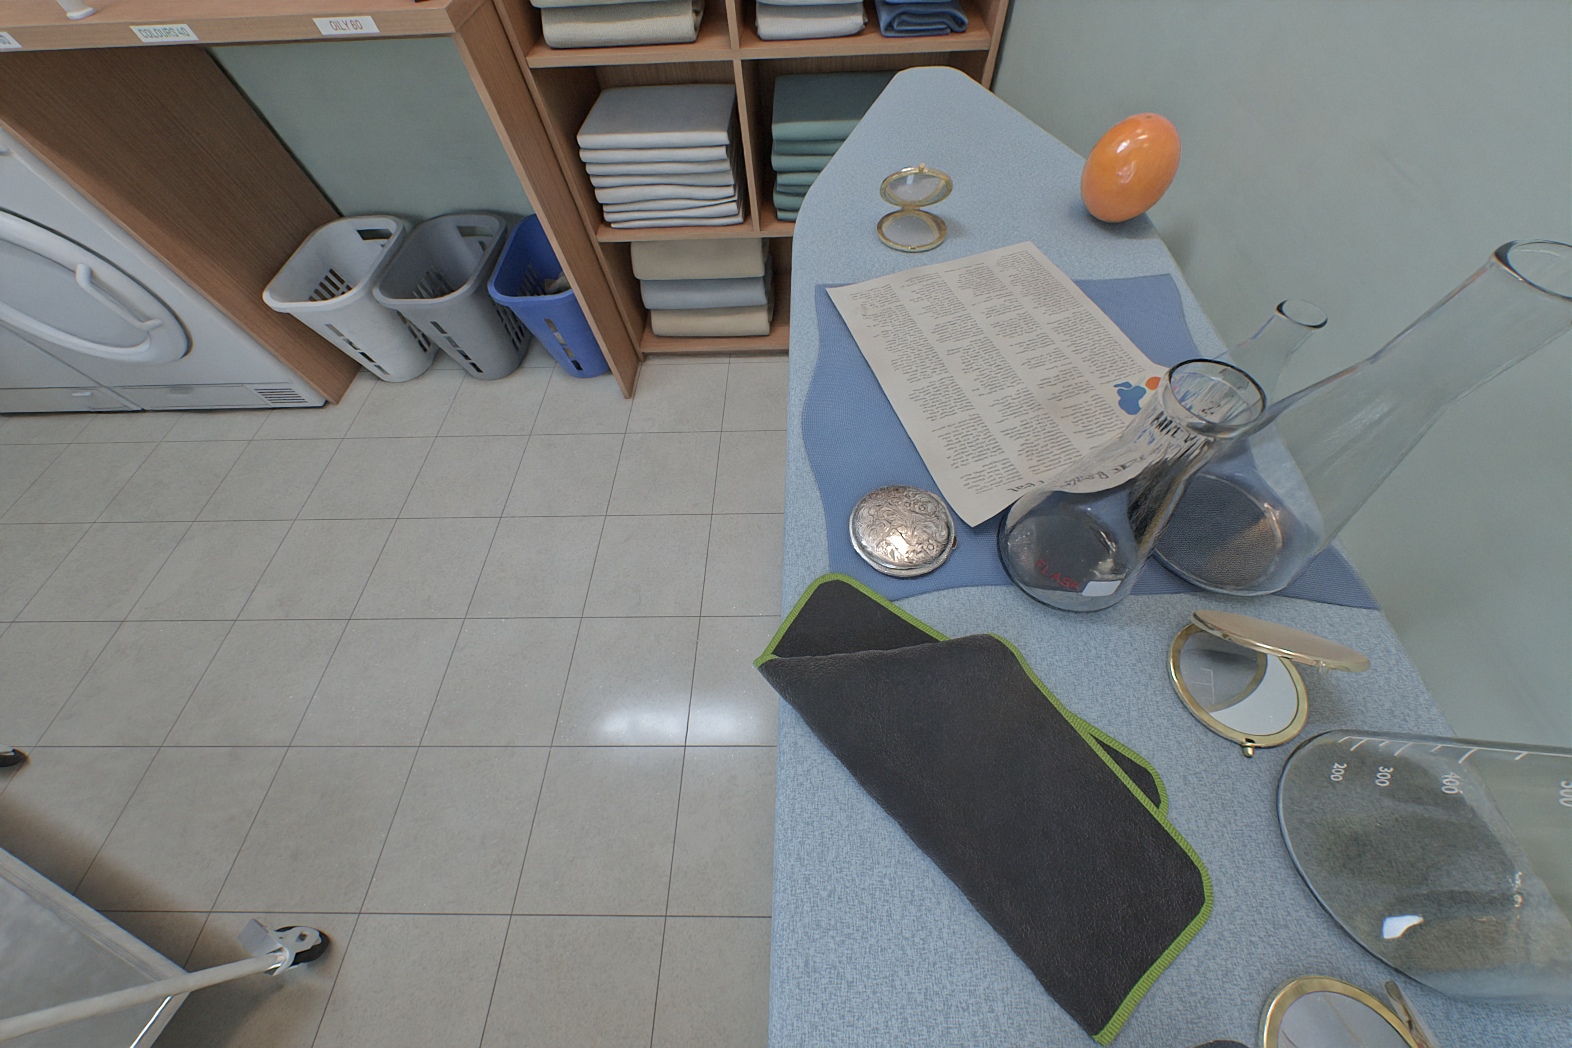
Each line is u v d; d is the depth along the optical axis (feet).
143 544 4.591
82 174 3.541
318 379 5.189
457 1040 2.862
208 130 4.277
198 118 4.209
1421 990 0.710
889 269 1.566
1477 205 0.947
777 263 5.923
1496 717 0.929
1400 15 1.068
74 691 3.934
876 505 1.092
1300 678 0.910
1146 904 0.758
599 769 3.540
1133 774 0.849
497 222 5.138
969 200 1.744
